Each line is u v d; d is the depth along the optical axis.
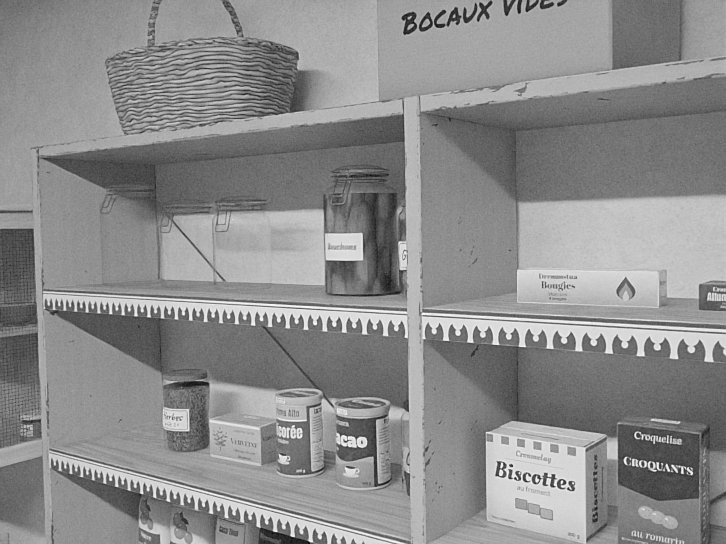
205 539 1.621
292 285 1.535
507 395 1.272
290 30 1.568
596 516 1.100
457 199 1.135
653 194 1.173
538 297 1.097
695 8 1.126
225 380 1.726
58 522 1.622
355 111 1.113
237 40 1.326
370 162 1.470
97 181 1.685
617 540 1.080
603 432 1.236
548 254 1.274
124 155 1.567
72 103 2.001
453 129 1.123
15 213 1.801
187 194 1.768
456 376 1.140
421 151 1.057
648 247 1.181
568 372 1.264
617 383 1.219
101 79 1.927
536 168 1.279
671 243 1.161
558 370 1.274
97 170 1.685
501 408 1.255
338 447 1.321
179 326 1.806
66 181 1.626
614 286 1.040
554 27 0.952
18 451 1.815
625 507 1.056
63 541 1.632
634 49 0.964
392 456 1.475
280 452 1.385
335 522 1.171
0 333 1.803
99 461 1.505
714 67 0.836
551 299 1.087
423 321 1.063
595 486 1.095
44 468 1.614
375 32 1.449
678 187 1.152
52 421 1.608
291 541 1.472
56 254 1.610
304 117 1.168
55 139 2.052
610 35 0.911
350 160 1.497
